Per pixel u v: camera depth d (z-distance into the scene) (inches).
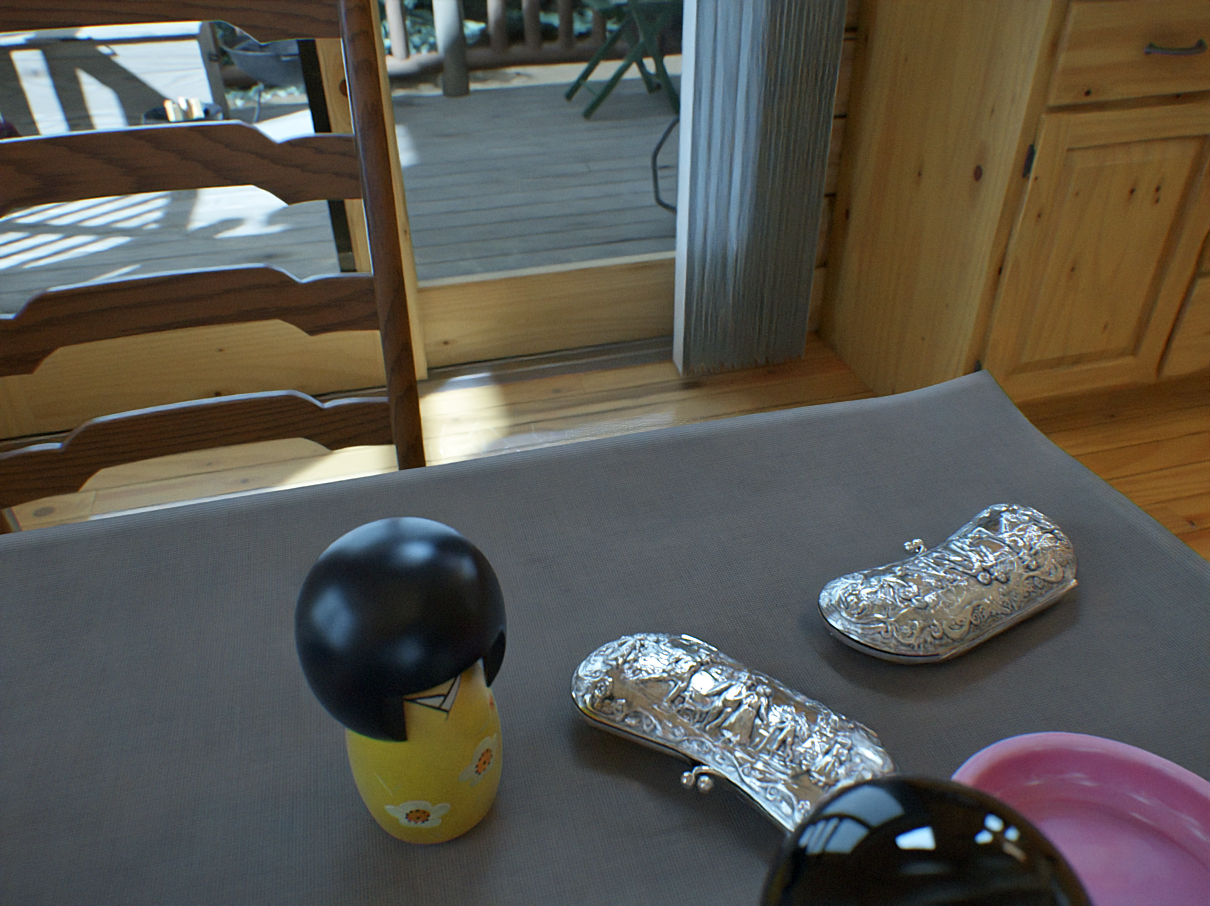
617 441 22.02
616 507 20.41
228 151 31.63
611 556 19.13
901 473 21.30
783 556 19.05
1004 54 59.39
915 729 15.37
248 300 33.43
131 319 32.67
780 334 85.00
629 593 18.20
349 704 11.36
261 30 30.75
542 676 16.45
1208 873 12.81
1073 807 13.71
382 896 13.08
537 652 16.93
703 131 73.55
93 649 17.14
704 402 81.72
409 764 12.47
